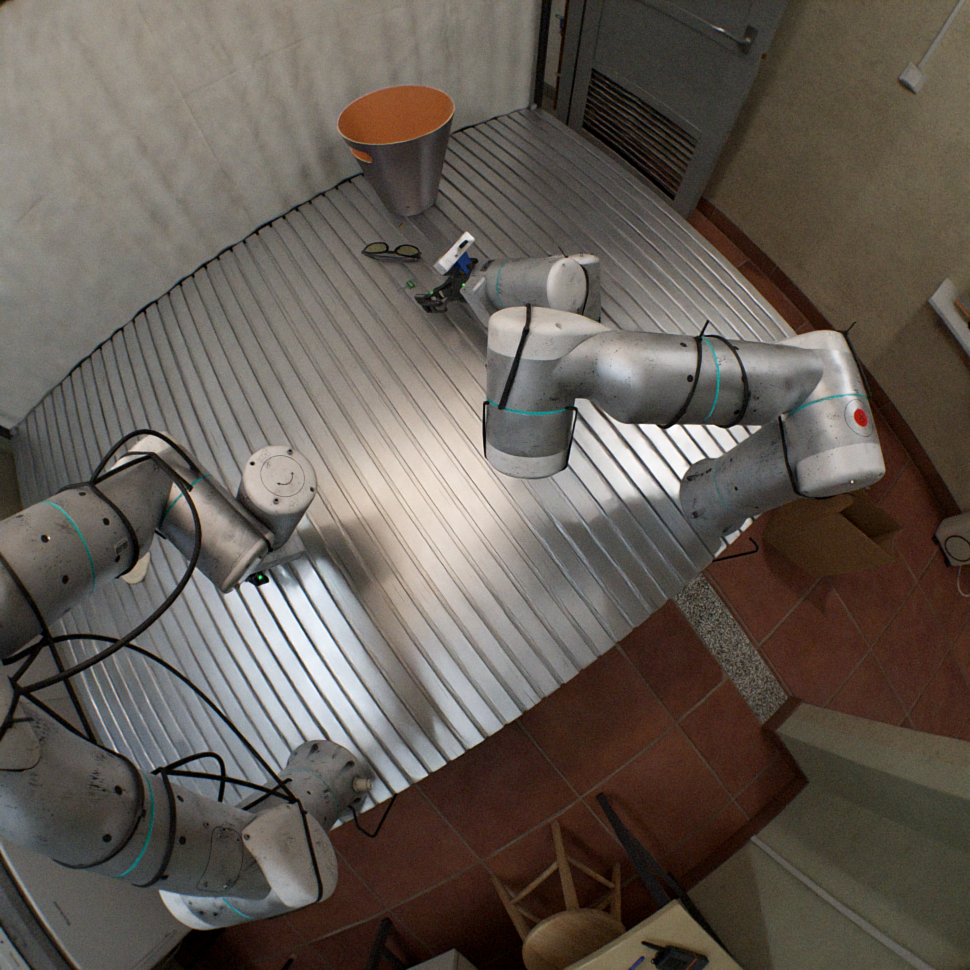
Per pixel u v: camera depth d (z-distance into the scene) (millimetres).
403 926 1186
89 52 400
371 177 896
